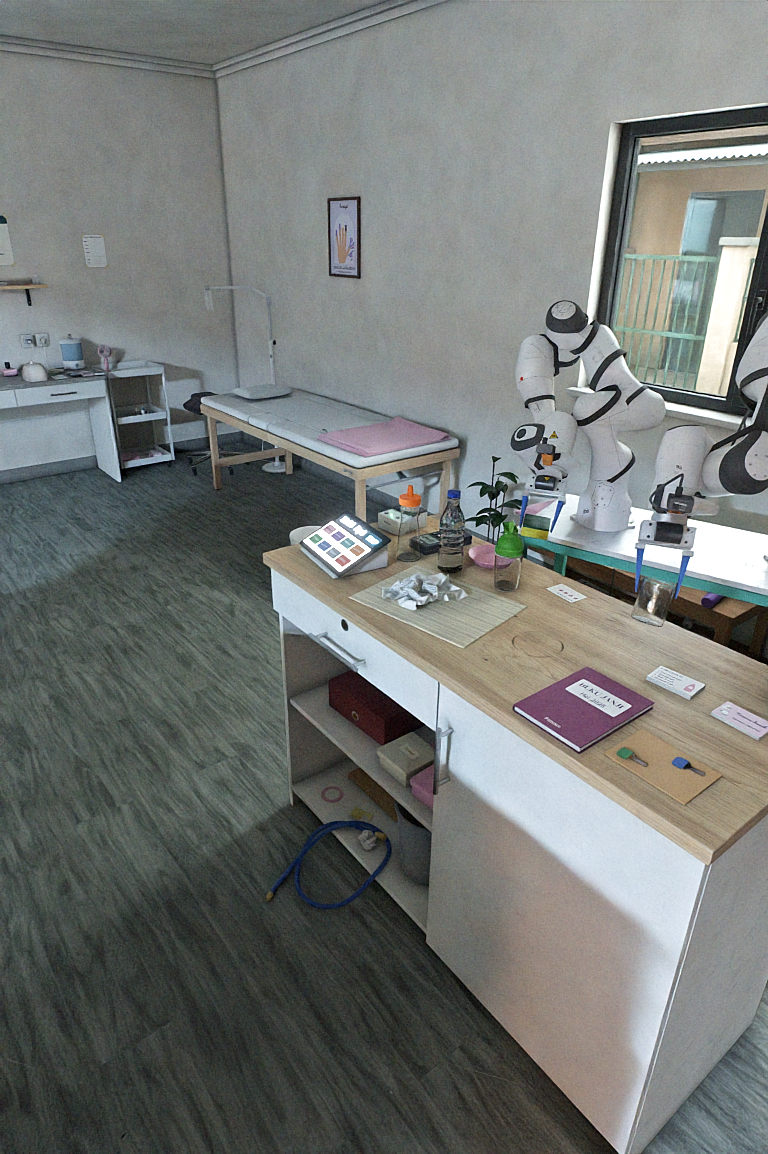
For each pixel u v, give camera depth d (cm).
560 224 323.7
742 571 183.7
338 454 371.8
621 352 202.4
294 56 442.7
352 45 400.1
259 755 256.0
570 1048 143.5
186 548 421.8
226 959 184.3
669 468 142.1
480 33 331.7
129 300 535.8
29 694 288.6
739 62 250.5
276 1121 150.9
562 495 189.6
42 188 478.2
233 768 249.7
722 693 136.9
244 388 486.2
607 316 326.0
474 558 191.7
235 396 492.7
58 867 210.6
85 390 492.8
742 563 188.2
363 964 183.3
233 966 182.6
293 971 181.5
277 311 533.6
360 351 465.4
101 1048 164.1
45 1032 167.3
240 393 483.0
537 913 140.9
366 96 401.5
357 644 170.1
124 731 267.8
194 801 235.2
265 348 561.5
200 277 561.8
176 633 333.0
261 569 396.3
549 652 149.8
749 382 142.7
